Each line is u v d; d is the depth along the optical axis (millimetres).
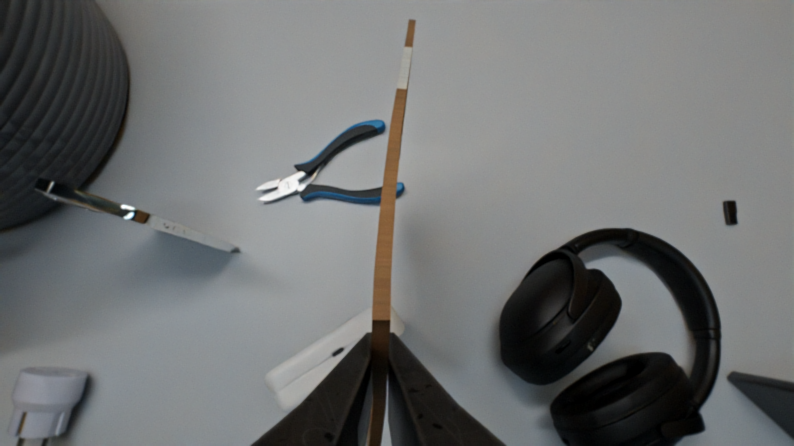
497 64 427
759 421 365
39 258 399
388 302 99
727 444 362
